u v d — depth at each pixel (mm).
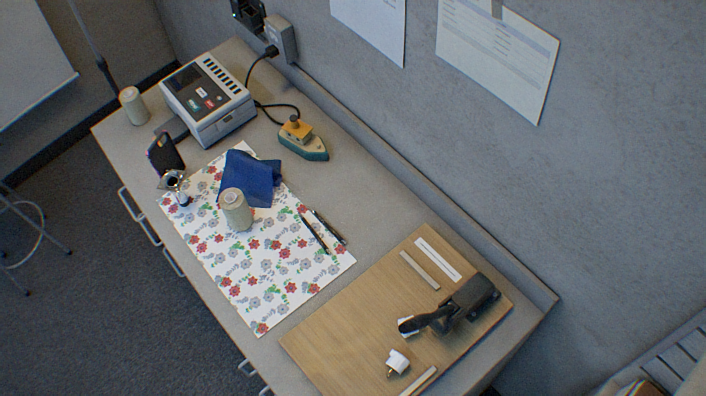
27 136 2311
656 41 532
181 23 2172
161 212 1290
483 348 1070
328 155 1354
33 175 2465
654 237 715
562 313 1068
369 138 1294
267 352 1091
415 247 1181
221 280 1182
